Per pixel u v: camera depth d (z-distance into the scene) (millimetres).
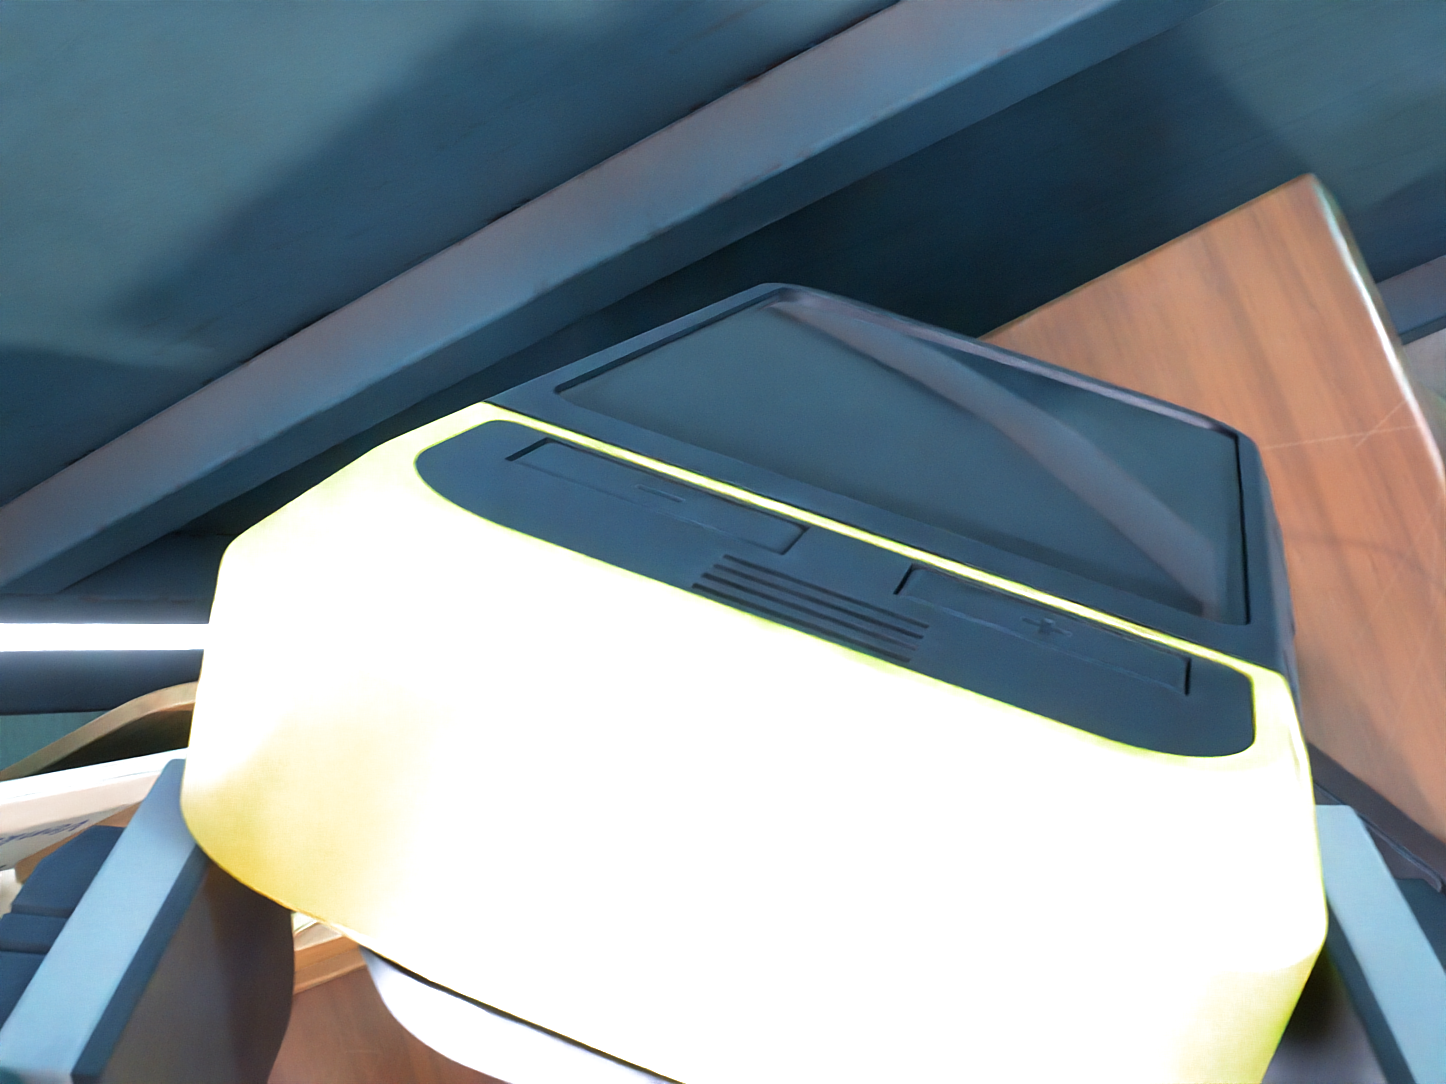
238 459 698
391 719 99
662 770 96
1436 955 108
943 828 95
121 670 890
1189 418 212
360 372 662
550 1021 105
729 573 113
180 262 592
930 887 93
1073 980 92
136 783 468
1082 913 92
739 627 104
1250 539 159
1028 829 96
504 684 99
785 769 97
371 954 116
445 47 509
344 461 856
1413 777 412
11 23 429
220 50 473
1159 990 91
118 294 601
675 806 95
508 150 586
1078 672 113
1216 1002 92
